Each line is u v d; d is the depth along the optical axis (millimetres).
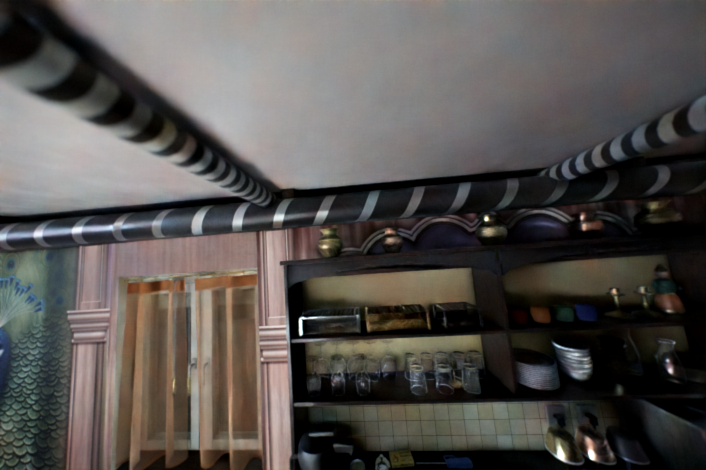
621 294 949
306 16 310
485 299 1046
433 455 1058
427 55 386
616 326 872
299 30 328
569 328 886
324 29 329
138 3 280
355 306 1185
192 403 1365
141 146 443
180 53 350
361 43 355
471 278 1150
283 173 864
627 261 1096
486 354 1077
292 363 970
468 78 446
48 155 615
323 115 529
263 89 435
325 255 1071
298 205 1002
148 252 1358
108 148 602
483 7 315
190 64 370
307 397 974
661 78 486
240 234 1320
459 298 1145
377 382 1049
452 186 979
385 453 1087
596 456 813
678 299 939
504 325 919
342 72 409
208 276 1468
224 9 294
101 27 305
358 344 1163
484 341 1086
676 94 547
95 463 1250
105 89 344
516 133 683
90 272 1377
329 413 1139
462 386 972
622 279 1090
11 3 271
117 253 1375
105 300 1349
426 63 402
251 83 419
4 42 249
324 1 293
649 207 997
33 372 1340
